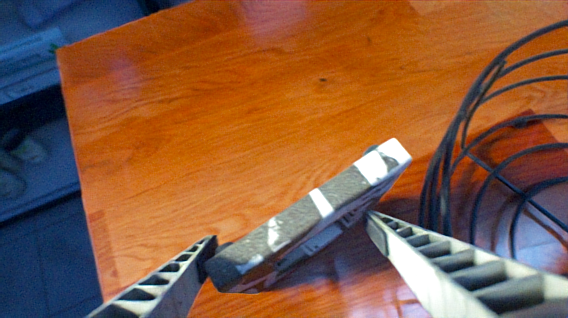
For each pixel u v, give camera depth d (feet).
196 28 1.050
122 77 0.990
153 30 1.055
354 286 0.743
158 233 0.807
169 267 0.390
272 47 1.008
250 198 0.831
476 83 0.572
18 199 3.298
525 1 1.040
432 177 0.605
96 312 0.280
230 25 1.049
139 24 1.068
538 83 0.923
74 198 3.748
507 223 0.780
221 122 0.916
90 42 1.049
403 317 0.715
